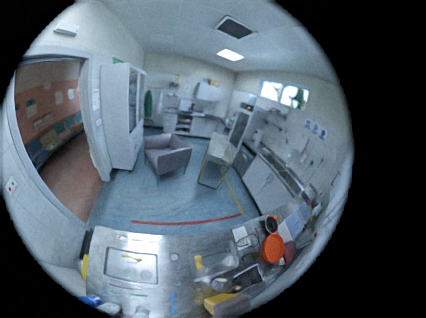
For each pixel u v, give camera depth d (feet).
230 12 1.278
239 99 8.926
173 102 12.170
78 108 8.954
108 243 1.274
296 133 3.853
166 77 10.438
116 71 3.398
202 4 1.251
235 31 2.536
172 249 1.473
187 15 2.243
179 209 5.092
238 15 1.269
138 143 7.780
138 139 7.653
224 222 4.510
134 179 6.354
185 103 10.439
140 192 5.627
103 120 4.600
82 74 2.397
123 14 1.733
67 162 5.929
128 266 0.993
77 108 8.768
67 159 6.186
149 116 12.846
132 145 6.166
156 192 5.831
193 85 11.121
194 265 1.182
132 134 5.936
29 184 0.690
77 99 8.322
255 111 6.283
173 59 9.244
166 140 7.095
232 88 11.263
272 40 1.666
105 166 5.306
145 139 6.491
